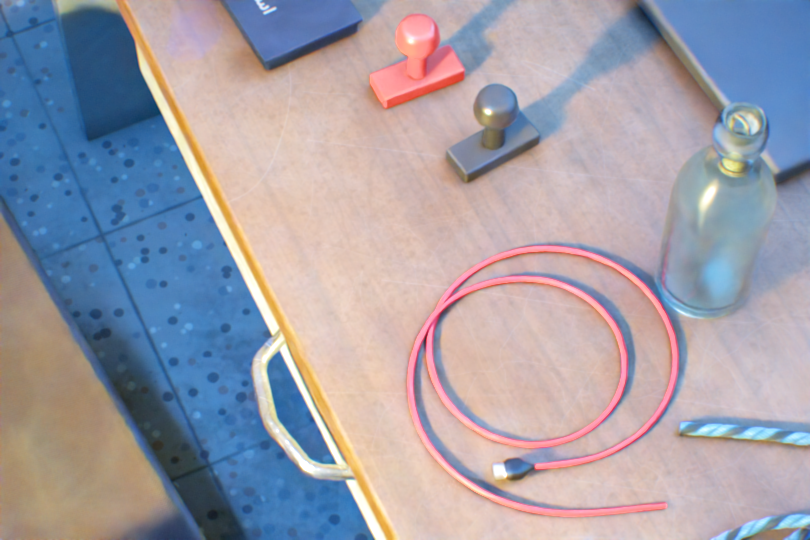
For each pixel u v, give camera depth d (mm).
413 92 1279
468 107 1284
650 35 1315
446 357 1190
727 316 1205
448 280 1218
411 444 1160
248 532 1941
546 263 1224
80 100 2110
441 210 1243
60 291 2080
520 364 1188
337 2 1307
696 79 1288
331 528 1944
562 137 1272
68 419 1479
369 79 1295
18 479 1454
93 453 1465
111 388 1505
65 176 2154
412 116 1280
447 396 1177
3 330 1518
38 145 2175
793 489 1146
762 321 1204
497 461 1155
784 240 1234
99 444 1469
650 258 1226
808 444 1156
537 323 1202
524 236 1234
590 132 1274
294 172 1257
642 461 1155
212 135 1272
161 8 1325
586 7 1327
